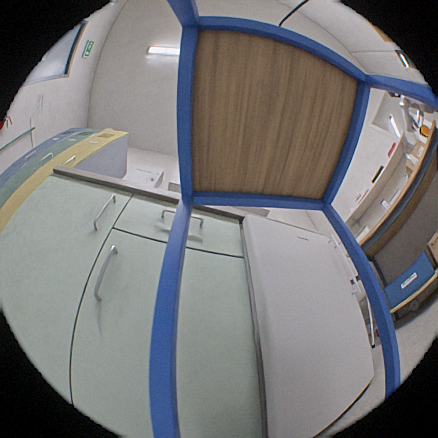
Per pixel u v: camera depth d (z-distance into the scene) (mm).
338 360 197
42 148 437
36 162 347
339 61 113
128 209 418
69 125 1027
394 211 596
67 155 528
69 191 339
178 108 206
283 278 381
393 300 486
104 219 351
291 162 313
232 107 232
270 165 319
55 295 141
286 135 270
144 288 281
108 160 899
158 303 158
